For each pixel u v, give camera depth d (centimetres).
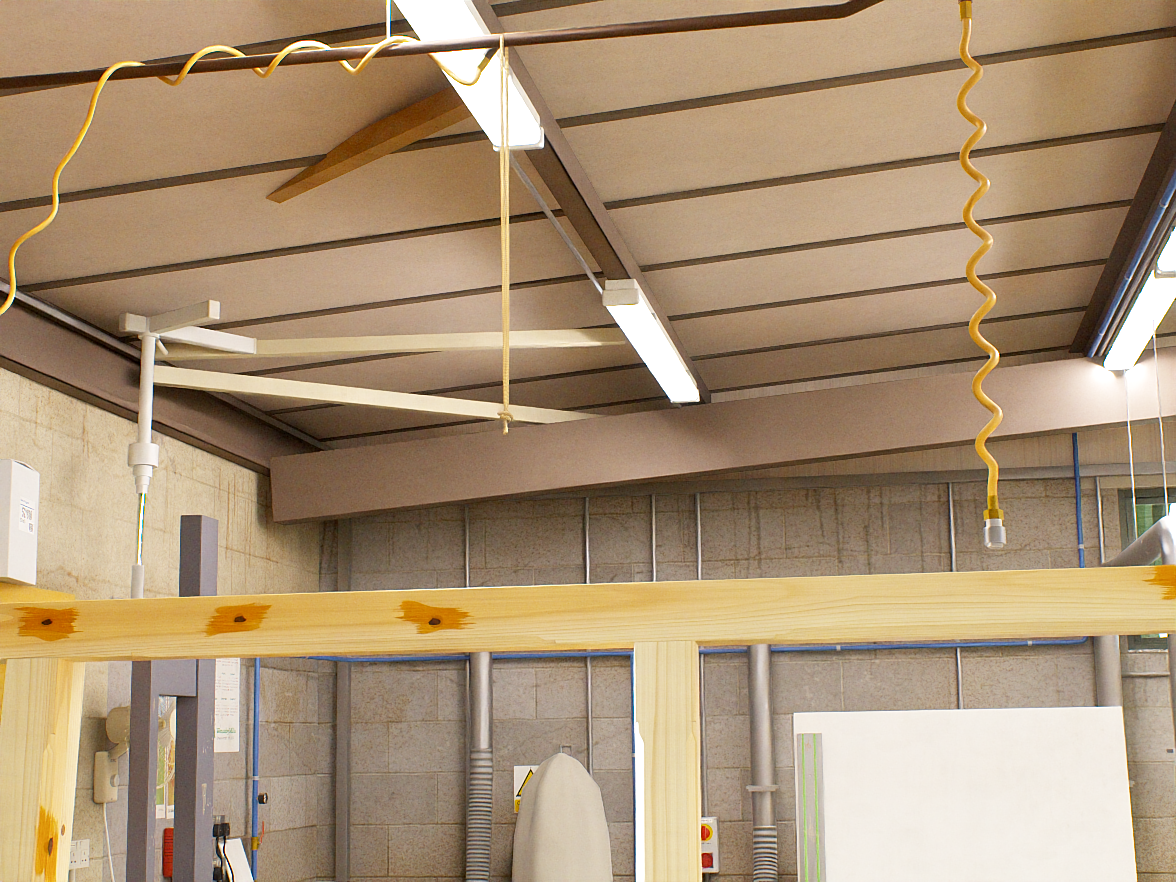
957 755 416.7
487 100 351.1
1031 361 773.9
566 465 712.8
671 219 537.0
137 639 213.3
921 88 447.7
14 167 443.8
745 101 445.4
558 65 411.6
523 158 471.7
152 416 619.4
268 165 456.8
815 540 777.1
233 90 408.5
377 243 533.6
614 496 794.8
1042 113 474.3
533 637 205.2
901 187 526.8
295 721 772.7
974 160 508.1
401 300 596.5
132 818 503.9
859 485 773.5
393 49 295.5
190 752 539.5
